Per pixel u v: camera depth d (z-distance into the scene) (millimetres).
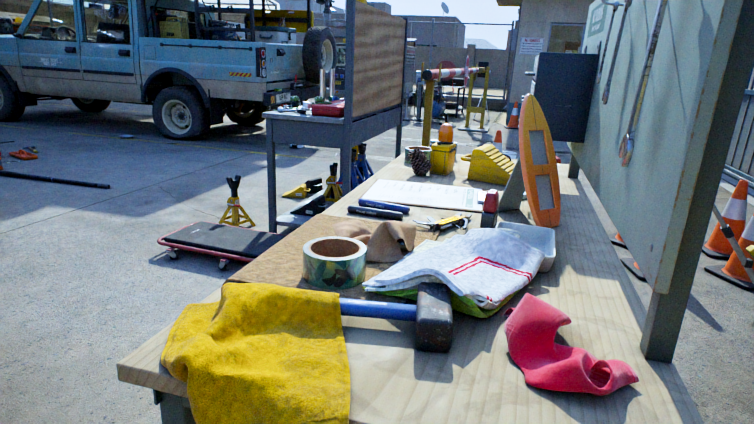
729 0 449
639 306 723
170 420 578
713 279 2805
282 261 808
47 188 3939
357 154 4350
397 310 618
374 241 833
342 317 652
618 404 509
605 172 888
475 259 808
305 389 498
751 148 4944
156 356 551
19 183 4040
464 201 1212
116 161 4976
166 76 6504
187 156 5372
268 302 619
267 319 609
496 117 10890
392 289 682
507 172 1393
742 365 1987
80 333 1986
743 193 3085
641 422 485
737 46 477
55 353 1851
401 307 622
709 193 521
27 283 2377
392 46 3476
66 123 7188
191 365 487
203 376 486
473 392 516
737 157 5218
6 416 1532
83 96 6573
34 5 6394
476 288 703
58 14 13402
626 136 612
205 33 7191
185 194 3957
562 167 1706
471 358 575
